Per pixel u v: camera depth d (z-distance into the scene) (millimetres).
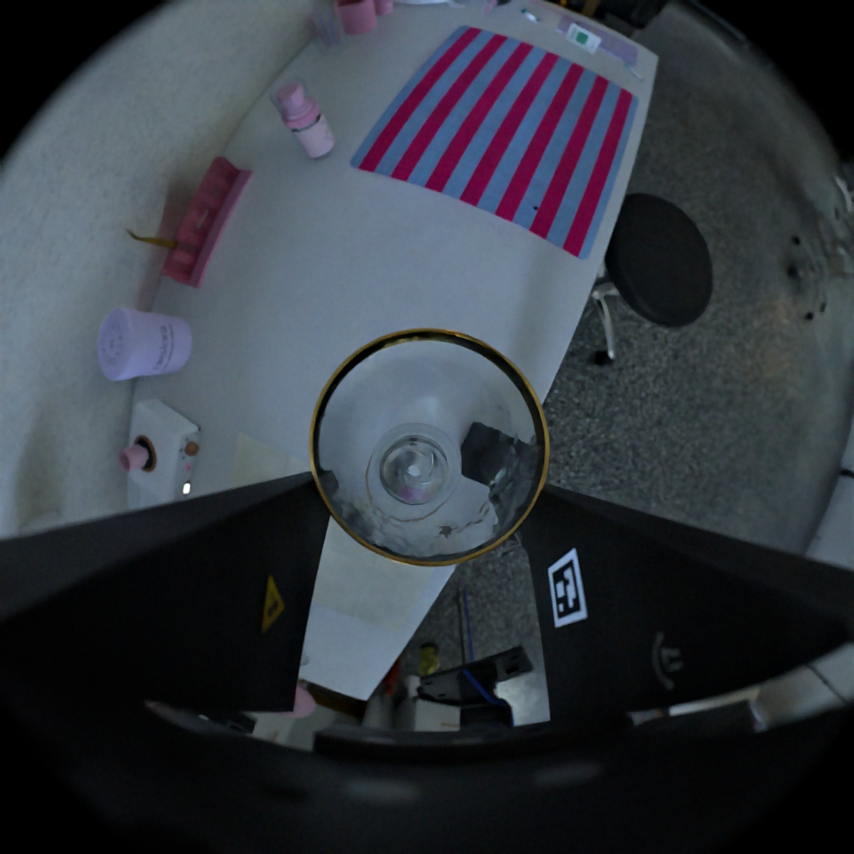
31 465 171
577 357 1049
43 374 169
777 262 867
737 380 1035
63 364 196
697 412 1076
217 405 340
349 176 279
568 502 69
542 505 84
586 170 265
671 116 732
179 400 339
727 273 925
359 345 323
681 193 856
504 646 1349
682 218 470
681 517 1186
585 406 1086
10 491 138
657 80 662
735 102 578
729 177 785
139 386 335
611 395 1075
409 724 1210
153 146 164
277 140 262
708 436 1098
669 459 1125
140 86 86
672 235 480
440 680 421
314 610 403
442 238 297
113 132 104
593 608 51
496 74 231
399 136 263
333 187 282
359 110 254
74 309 186
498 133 259
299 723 1239
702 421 1084
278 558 56
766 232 833
